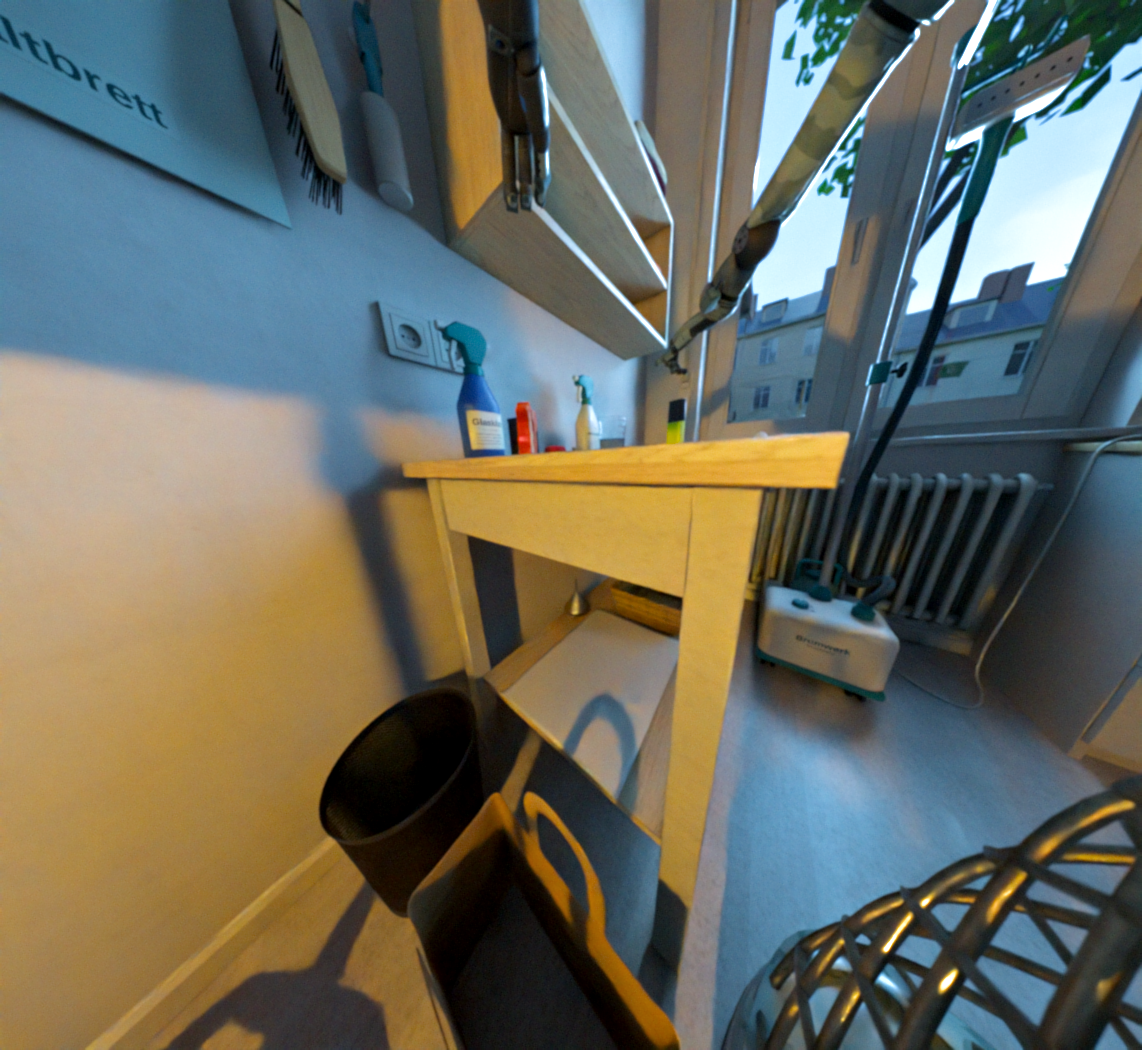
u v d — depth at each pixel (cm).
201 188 29.5
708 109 97.8
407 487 50.9
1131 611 54.0
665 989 35.8
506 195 25.0
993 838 48.2
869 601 71.3
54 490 25.5
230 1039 33.7
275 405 36.0
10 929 26.6
